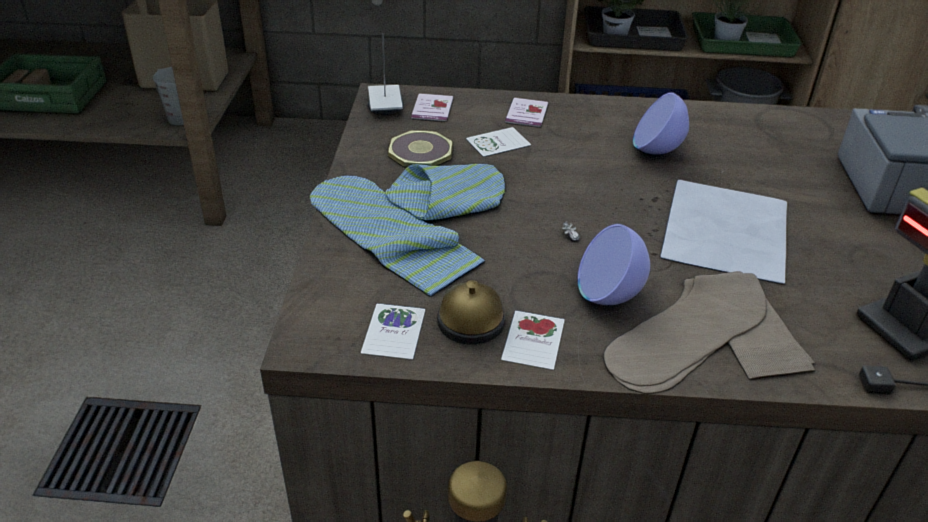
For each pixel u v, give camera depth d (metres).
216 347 2.198
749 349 0.949
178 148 2.985
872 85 2.573
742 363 0.933
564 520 1.058
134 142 2.464
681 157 1.287
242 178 2.838
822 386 0.912
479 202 1.153
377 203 1.163
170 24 2.199
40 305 2.310
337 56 3.001
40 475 1.862
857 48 2.501
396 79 3.043
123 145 2.994
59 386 2.075
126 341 2.207
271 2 2.887
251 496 1.835
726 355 0.947
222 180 2.826
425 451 0.988
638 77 2.960
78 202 2.708
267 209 2.698
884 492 0.984
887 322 0.976
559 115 1.383
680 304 1.008
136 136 2.465
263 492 1.844
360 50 2.980
